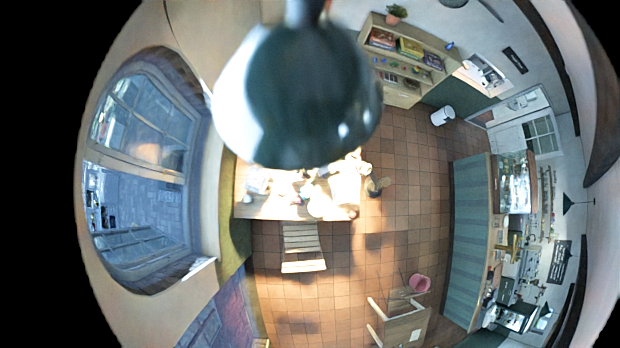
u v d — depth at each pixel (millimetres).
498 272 2193
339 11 1177
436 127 3072
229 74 178
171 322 272
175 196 1142
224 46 715
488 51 1359
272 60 145
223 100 194
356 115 245
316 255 2250
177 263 667
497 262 2180
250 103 180
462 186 2757
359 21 1328
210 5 296
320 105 200
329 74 178
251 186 1161
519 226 2826
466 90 2372
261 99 176
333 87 192
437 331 2805
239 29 794
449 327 2922
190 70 506
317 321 2141
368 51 1802
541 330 1404
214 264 938
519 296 2539
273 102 179
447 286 2797
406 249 2665
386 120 2736
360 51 201
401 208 2686
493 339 2597
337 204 1637
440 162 3017
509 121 2996
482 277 2059
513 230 3045
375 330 2326
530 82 1516
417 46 1531
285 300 2046
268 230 2088
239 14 660
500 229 2218
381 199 2595
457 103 2847
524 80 1554
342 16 1251
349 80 201
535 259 2269
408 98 2433
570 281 1195
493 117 3959
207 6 279
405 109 2879
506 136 3138
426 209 2834
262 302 1936
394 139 2748
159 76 358
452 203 2965
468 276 2384
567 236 1694
